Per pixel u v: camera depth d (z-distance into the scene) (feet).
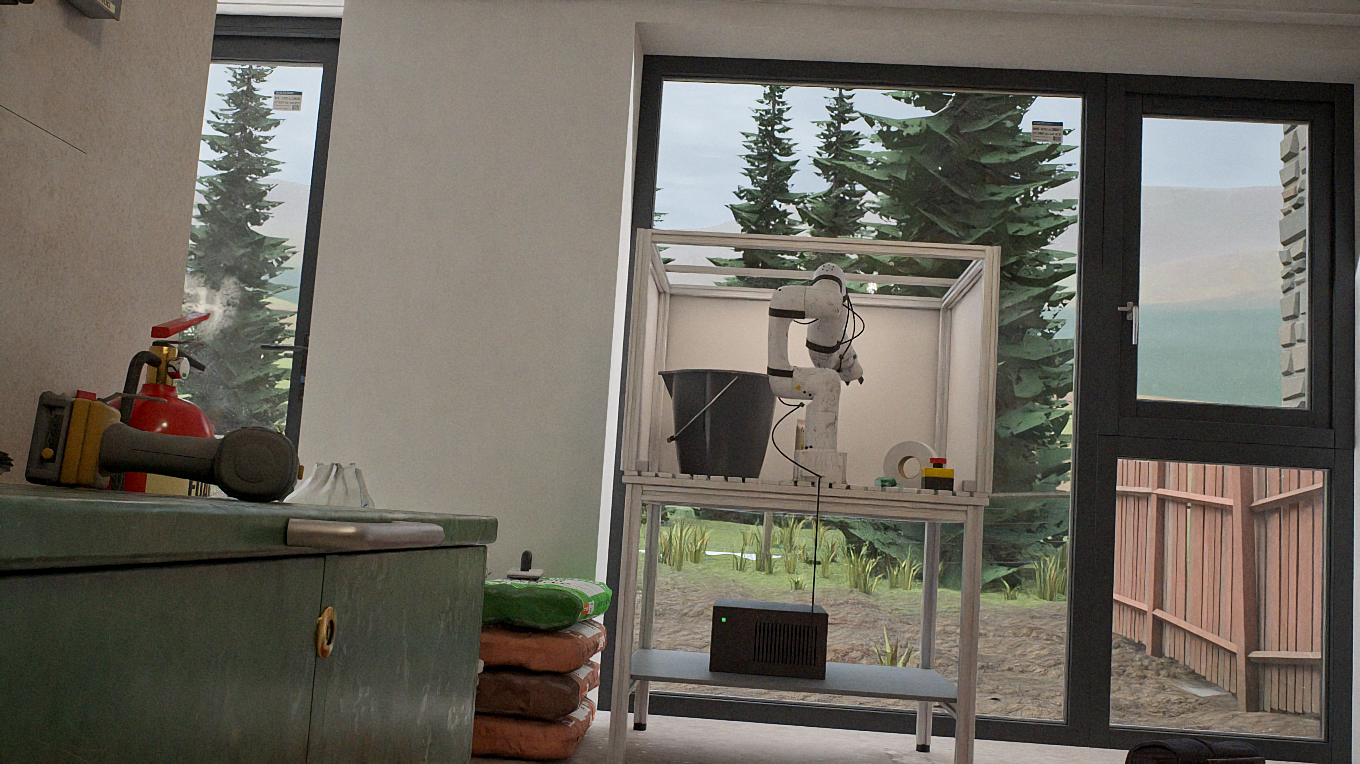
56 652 1.592
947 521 10.271
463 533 3.678
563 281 12.050
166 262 5.629
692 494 9.511
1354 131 12.533
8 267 4.450
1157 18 11.948
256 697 2.257
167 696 1.908
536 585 10.012
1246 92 12.659
